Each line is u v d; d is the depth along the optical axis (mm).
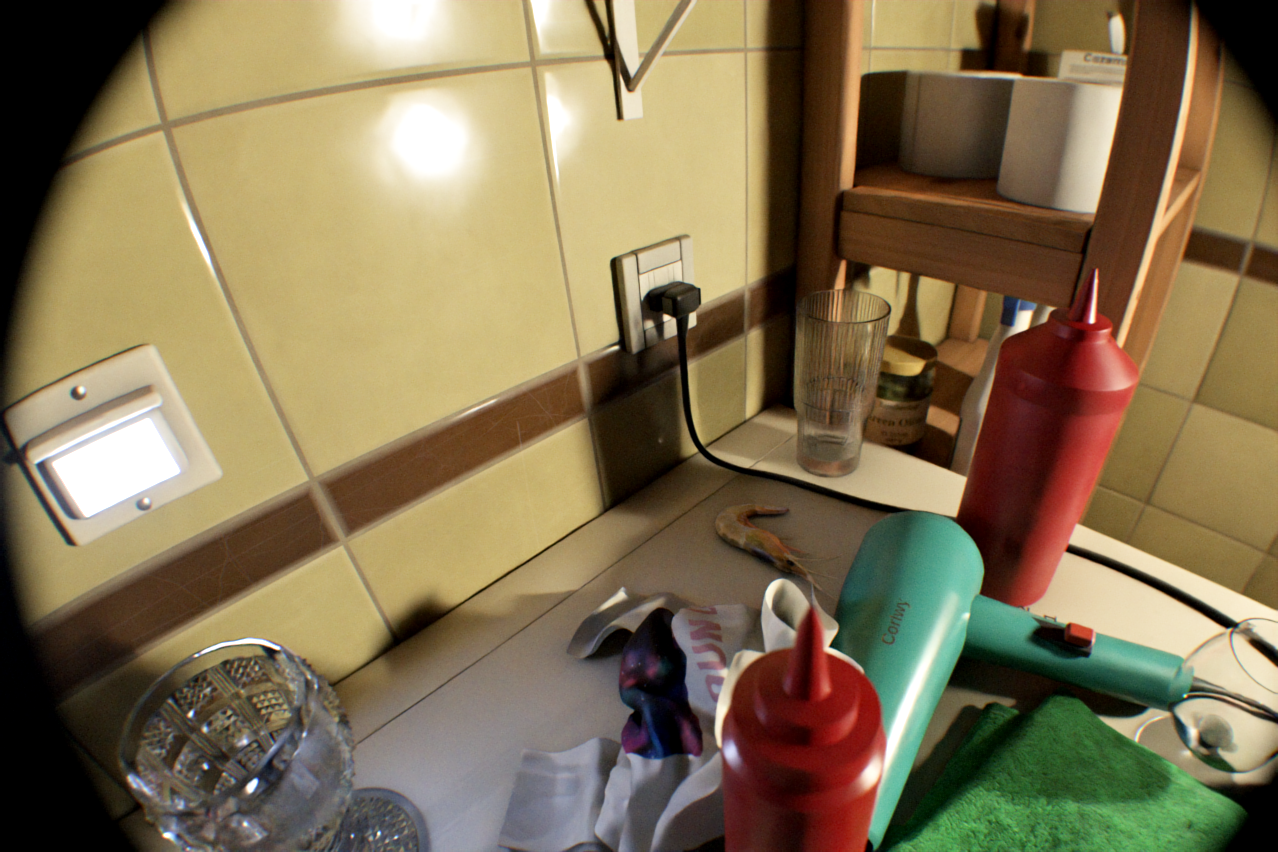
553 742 352
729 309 553
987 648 339
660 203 446
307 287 295
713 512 520
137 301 241
